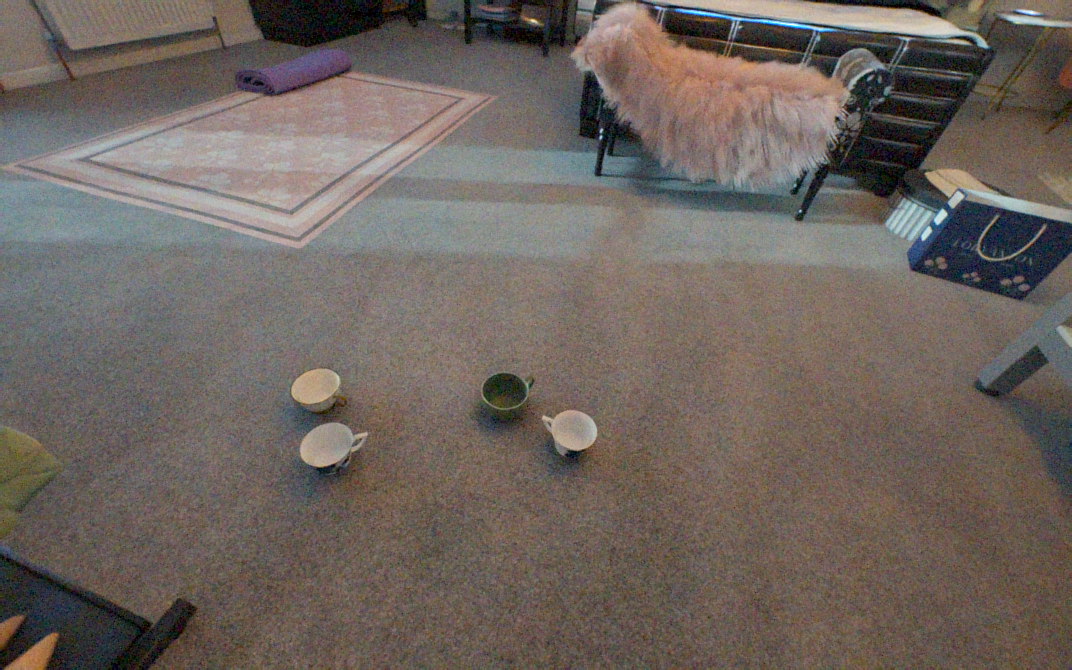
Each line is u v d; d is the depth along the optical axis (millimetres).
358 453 900
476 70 3027
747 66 1742
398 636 683
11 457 530
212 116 2097
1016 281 1445
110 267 1264
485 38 3770
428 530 800
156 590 707
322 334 1134
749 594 762
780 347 1222
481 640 686
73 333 1078
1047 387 1184
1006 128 2869
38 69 2211
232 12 2994
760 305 1353
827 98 1481
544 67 3213
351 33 3484
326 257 1372
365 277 1314
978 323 1364
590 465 919
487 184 1805
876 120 1820
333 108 2293
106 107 2086
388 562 757
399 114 2297
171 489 822
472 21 3498
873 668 701
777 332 1267
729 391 1093
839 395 1109
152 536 763
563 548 795
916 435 1036
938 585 798
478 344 1148
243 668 645
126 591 704
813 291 1426
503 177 1861
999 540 868
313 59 2617
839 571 801
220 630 675
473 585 741
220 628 676
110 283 1215
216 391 984
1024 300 1471
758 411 1053
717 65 1669
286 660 654
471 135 2173
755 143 1604
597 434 975
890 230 1766
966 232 1434
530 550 788
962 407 1110
